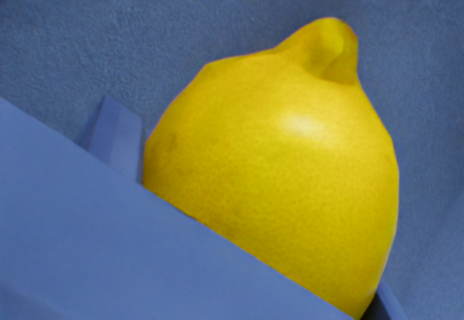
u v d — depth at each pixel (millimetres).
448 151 165
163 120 118
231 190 104
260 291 64
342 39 112
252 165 104
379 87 154
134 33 133
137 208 60
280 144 104
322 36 112
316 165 106
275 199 104
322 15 144
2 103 57
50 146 57
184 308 53
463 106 163
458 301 182
